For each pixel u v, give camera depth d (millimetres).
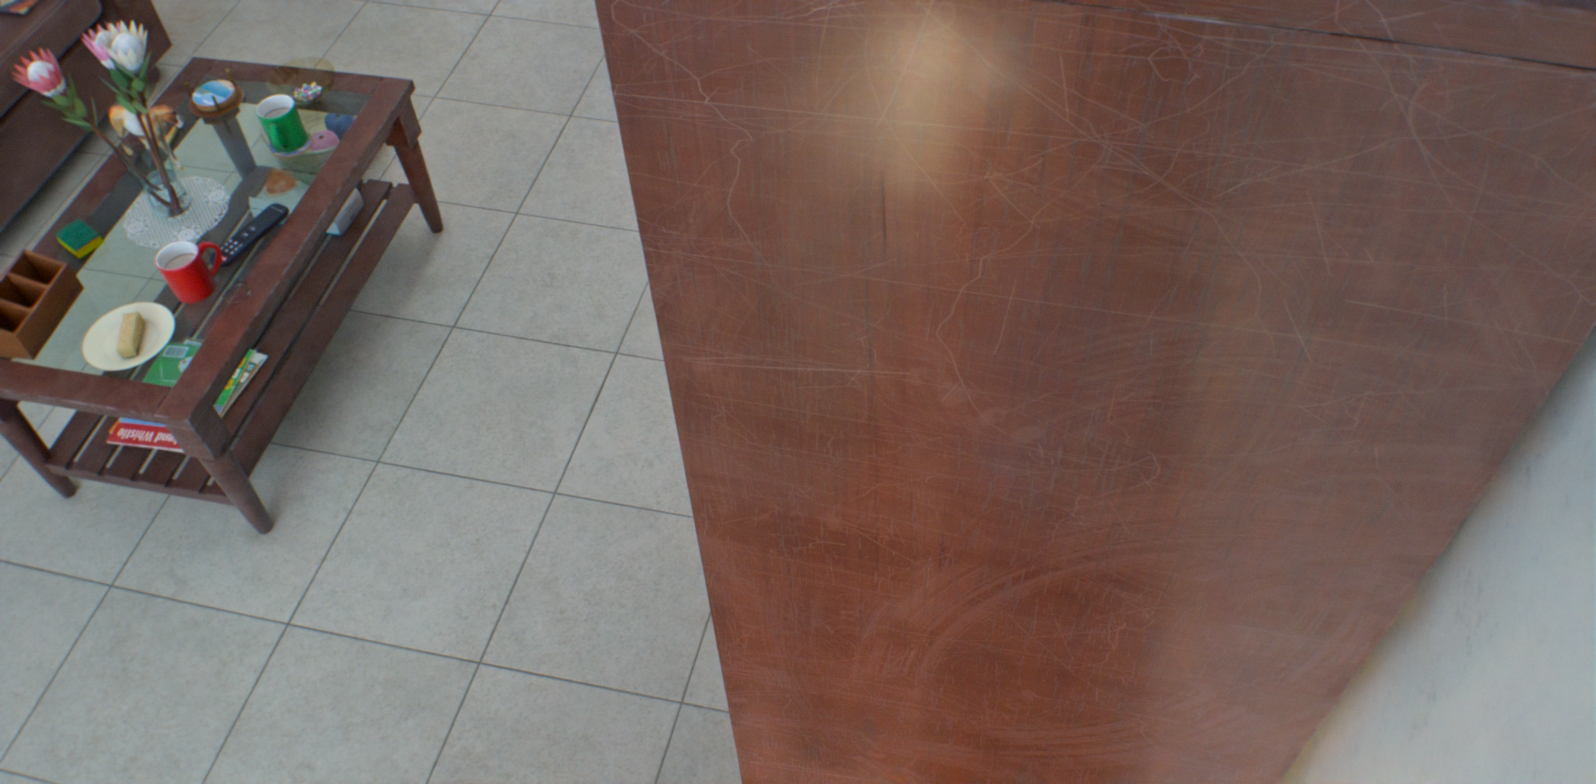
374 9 3718
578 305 2938
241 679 2341
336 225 2884
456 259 3041
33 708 2305
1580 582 485
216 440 2299
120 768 2230
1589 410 501
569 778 2210
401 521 2560
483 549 2514
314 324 2735
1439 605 638
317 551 2518
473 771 2221
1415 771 631
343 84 2788
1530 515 544
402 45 3600
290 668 2354
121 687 2332
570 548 2512
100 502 2602
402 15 3695
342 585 2467
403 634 2396
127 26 3275
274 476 2638
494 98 3437
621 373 2802
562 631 2394
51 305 2315
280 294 2413
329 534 2543
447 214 3143
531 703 2301
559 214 3138
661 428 2701
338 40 3622
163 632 2406
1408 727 653
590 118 3377
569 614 2417
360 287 2807
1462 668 593
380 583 2468
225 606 2441
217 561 2506
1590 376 505
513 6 3714
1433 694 625
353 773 2222
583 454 2660
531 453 2664
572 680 2329
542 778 2211
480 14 3691
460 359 2836
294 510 2582
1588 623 472
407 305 2946
